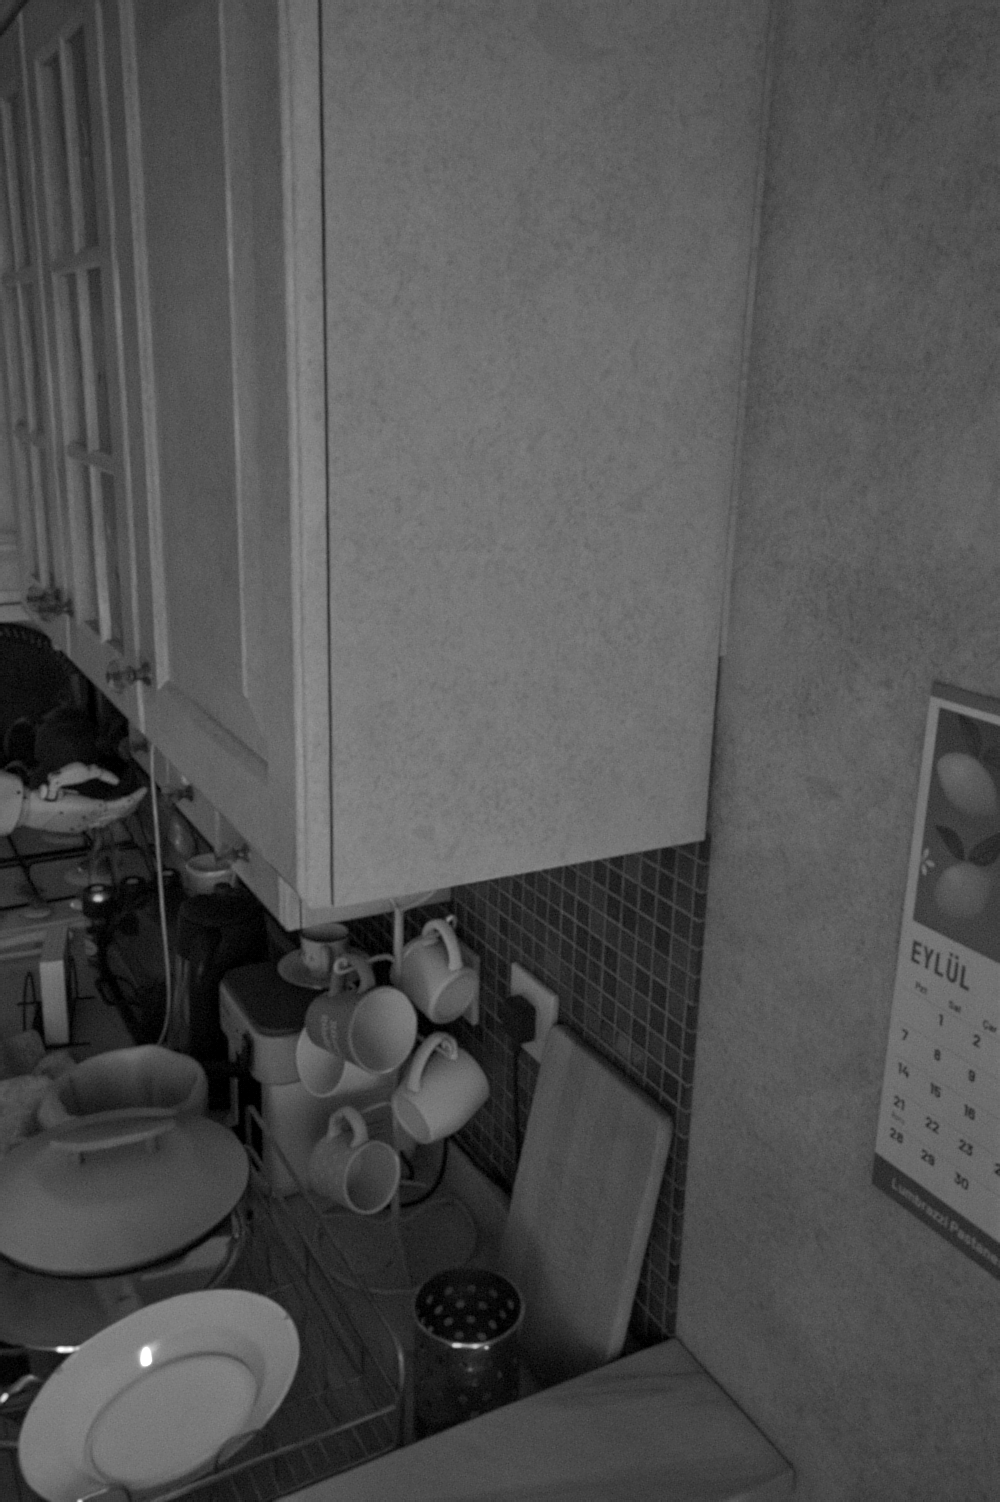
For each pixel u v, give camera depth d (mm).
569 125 811
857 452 838
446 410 820
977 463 756
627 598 925
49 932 1854
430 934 1342
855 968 894
